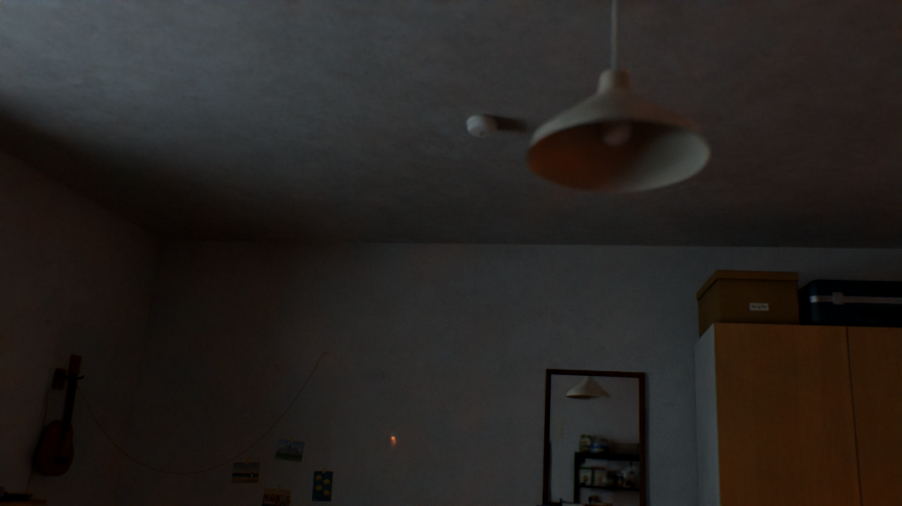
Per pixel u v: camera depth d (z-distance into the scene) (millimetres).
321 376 3825
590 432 3528
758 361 2949
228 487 3740
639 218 3361
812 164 2693
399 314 3852
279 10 1966
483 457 3585
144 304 4031
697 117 2400
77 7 2009
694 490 3397
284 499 3678
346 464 3679
